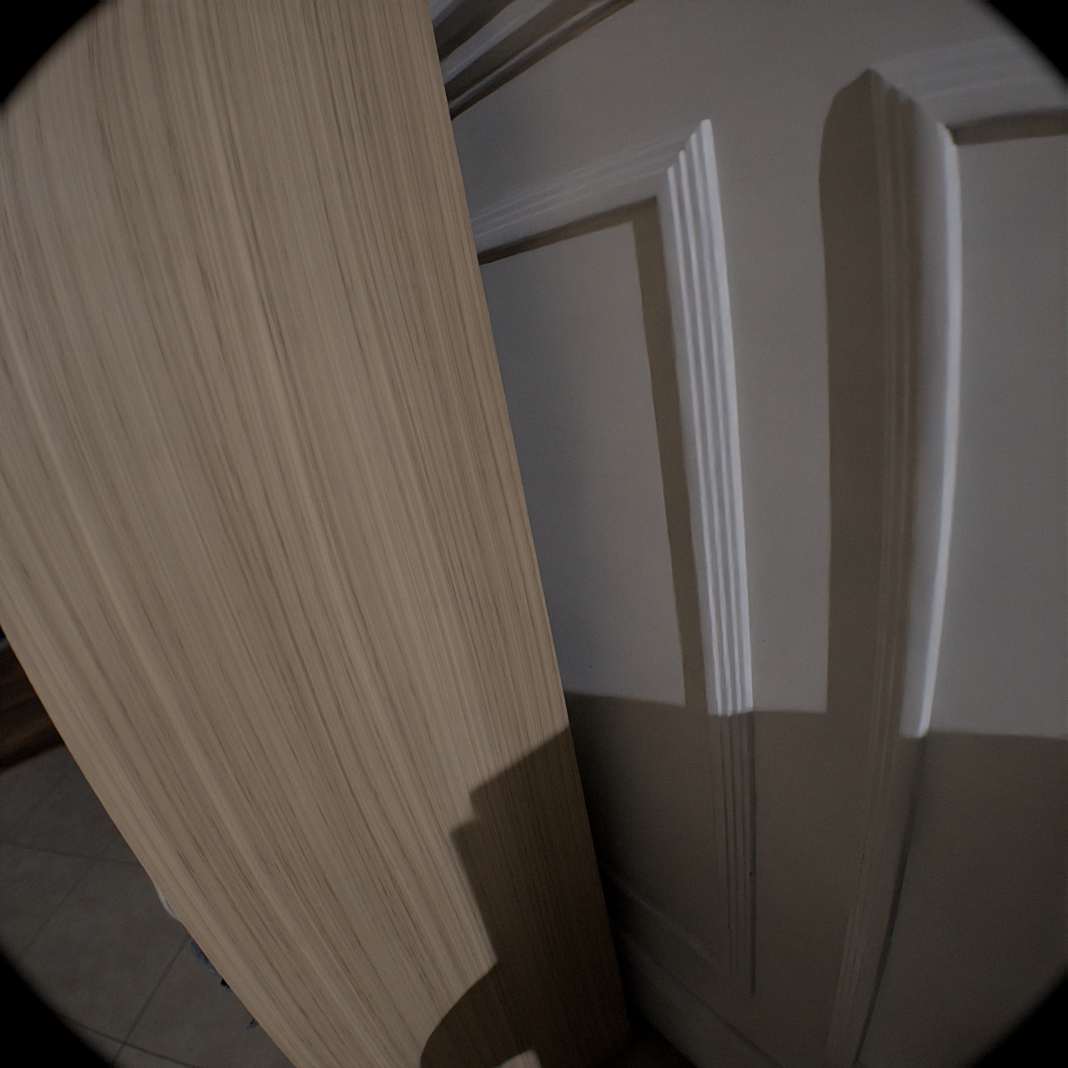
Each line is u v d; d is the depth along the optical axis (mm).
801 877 389
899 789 287
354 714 361
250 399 293
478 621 404
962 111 170
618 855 594
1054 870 235
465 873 441
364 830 380
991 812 255
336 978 387
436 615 383
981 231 186
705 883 480
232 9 246
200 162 256
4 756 1436
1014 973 264
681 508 352
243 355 287
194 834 312
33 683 254
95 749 275
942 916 295
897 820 294
